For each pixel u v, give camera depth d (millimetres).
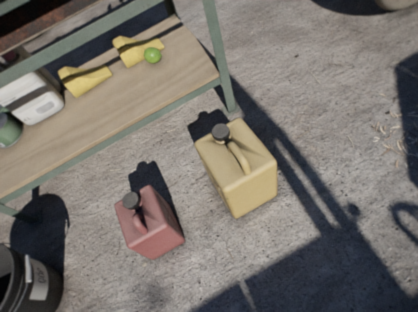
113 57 1304
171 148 1246
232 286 887
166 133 1300
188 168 1167
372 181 942
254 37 1493
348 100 1134
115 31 1913
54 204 1258
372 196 917
